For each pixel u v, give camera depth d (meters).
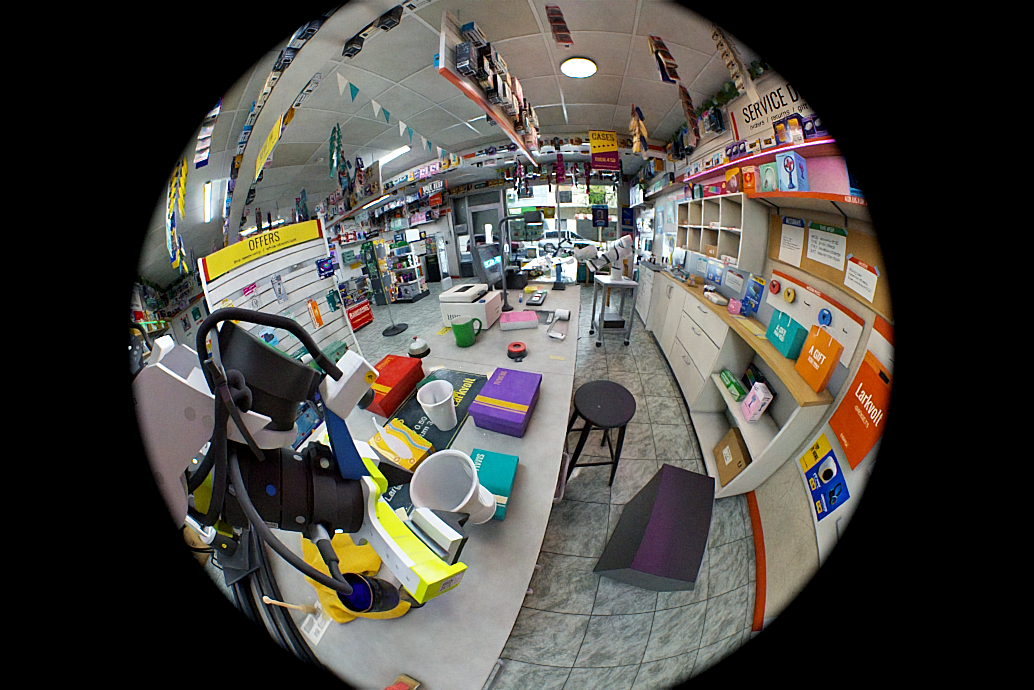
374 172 1.927
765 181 0.374
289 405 0.069
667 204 2.267
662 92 0.644
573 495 1.015
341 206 2.223
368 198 2.159
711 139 0.753
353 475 0.099
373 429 0.440
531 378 0.499
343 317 1.597
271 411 0.056
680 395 1.555
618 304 3.608
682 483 0.538
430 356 0.731
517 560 0.207
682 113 0.823
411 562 0.065
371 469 0.117
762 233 0.627
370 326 3.605
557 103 1.277
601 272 4.730
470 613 0.126
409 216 5.843
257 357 0.050
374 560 0.168
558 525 0.865
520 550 0.222
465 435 0.433
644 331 2.656
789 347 0.450
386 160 2.121
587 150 2.220
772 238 0.565
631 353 2.227
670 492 0.525
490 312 0.882
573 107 1.323
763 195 0.422
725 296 1.262
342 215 2.406
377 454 0.174
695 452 1.045
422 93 0.898
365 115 0.920
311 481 0.070
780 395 0.566
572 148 2.208
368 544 0.190
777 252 0.551
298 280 1.097
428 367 0.670
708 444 0.978
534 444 0.403
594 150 1.867
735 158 0.535
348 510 0.080
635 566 0.335
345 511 0.078
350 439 0.098
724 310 1.006
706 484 0.490
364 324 3.612
